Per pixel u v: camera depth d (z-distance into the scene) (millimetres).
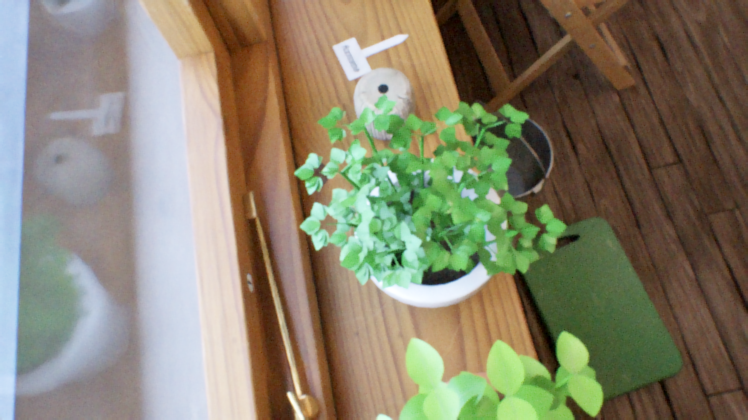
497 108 1532
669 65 1580
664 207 1436
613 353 1297
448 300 542
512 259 473
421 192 494
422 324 654
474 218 458
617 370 1283
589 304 1341
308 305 613
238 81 726
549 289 1362
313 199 723
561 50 1366
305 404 552
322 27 818
